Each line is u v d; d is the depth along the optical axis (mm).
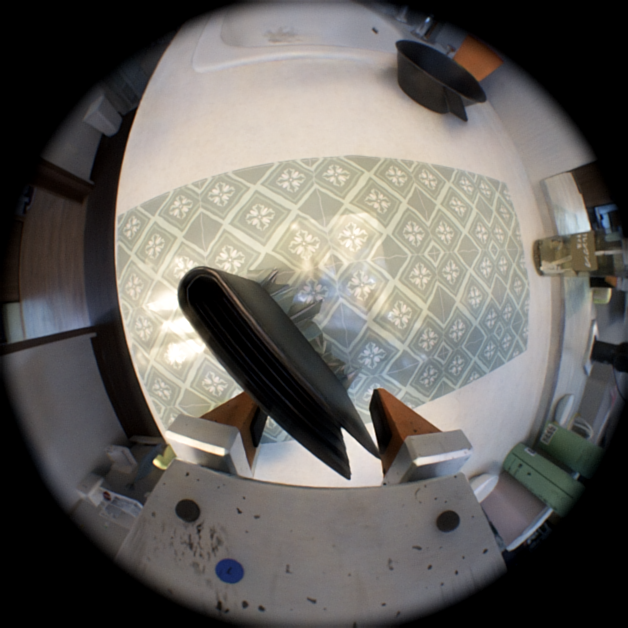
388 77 134
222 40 101
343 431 166
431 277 159
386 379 161
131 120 650
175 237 133
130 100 554
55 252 674
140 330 137
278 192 140
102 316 802
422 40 114
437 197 153
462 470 198
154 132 116
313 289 149
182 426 51
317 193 143
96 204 712
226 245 139
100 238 751
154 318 137
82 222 705
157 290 134
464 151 153
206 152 129
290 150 138
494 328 174
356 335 155
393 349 156
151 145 119
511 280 170
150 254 130
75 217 685
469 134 151
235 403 75
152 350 138
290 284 146
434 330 162
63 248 691
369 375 161
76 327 771
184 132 122
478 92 97
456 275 162
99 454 546
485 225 159
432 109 139
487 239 160
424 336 162
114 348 829
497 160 159
